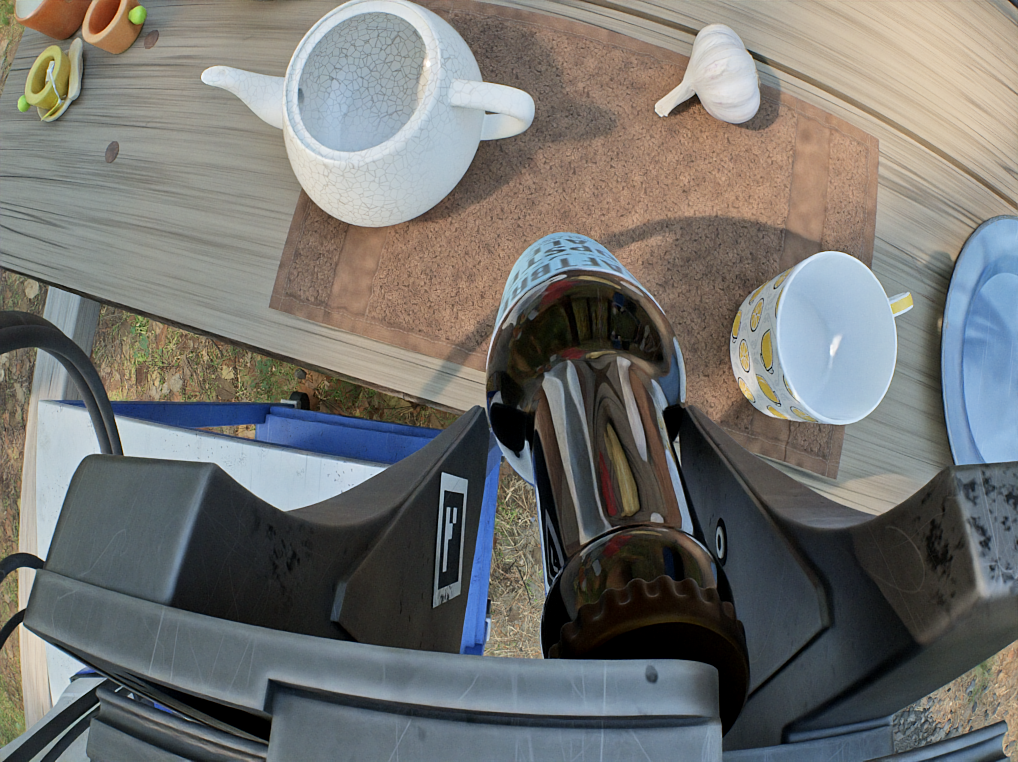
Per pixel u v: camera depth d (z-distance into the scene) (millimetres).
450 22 373
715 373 364
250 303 381
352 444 944
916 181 361
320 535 65
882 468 362
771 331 286
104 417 184
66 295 1110
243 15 384
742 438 363
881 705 61
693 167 365
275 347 380
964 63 358
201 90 385
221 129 384
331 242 375
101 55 391
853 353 323
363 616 75
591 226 368
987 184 362
